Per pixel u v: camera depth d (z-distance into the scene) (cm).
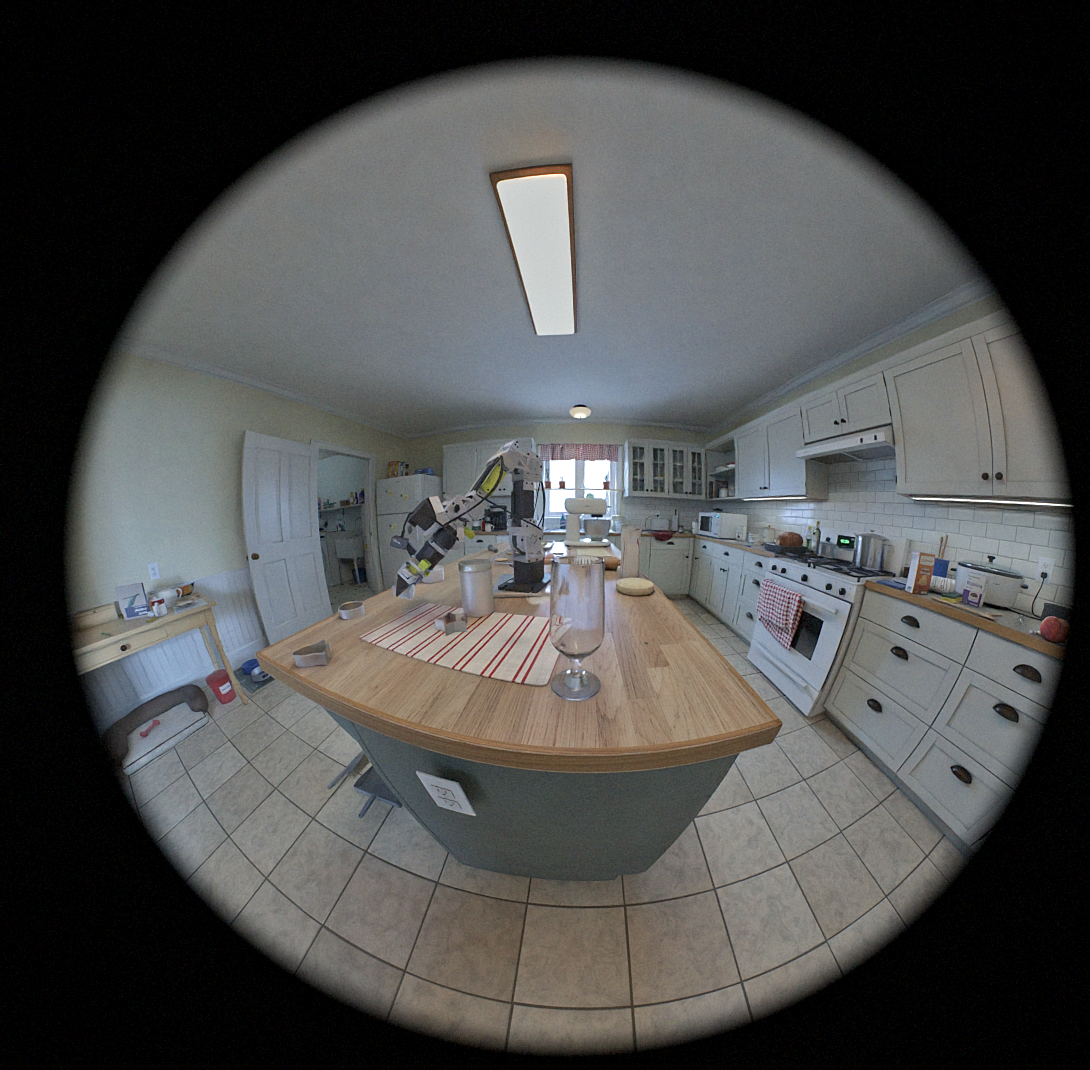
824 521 142.7
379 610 52.9
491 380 211.1
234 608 91.8
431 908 21.5
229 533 89.2
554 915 26.1
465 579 51.7
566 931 21.0
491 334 137.6
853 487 109.1
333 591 300.5
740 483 229.1
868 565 83.6
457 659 36.5
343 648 33.7
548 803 25.7
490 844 31.9
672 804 25.5
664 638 45.0
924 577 41.1
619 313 117.2
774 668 127.6
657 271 76.1
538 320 119.9
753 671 148.9
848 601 79.2
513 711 26.6
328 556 311.9
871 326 46.2
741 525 246.9
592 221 48.9
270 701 76.6
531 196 33.3
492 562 115.4
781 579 132.0
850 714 65.3
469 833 30.9
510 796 25.7
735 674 31.1
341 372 130.9
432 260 60.7
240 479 94.0
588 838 28.6
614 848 30.0
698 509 348.2
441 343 137.3
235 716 50.9
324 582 198.5
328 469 357.0
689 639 43.8
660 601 65.5
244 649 94.8
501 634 46.3
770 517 216.7
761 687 129.5
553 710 27.2
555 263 72.1
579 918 25.2
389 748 25.5
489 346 152.9
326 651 29.2
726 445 264.3
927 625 35.9
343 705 21.7
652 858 32.1
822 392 98.3
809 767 60.3
